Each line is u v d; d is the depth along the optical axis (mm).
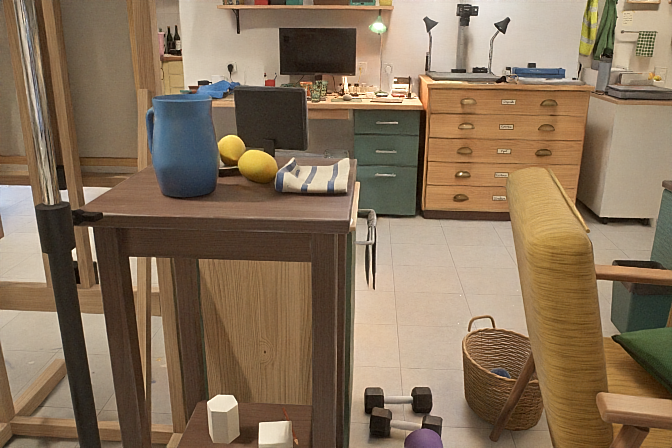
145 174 1125
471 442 1761
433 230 3624
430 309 2603
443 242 3421
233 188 1030
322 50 4054
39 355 2207
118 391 1014
